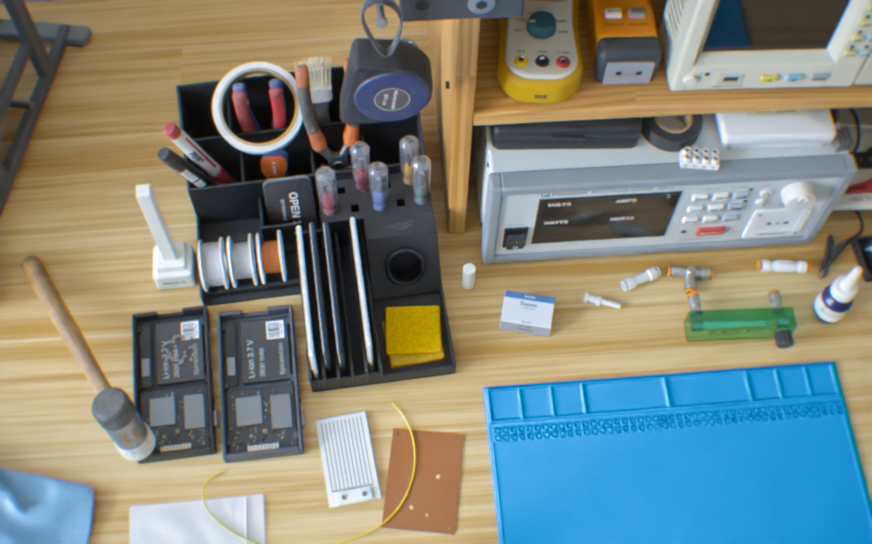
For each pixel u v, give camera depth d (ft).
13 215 3.800
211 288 3.643
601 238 3.601
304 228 3.725
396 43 2.658
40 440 3.390
